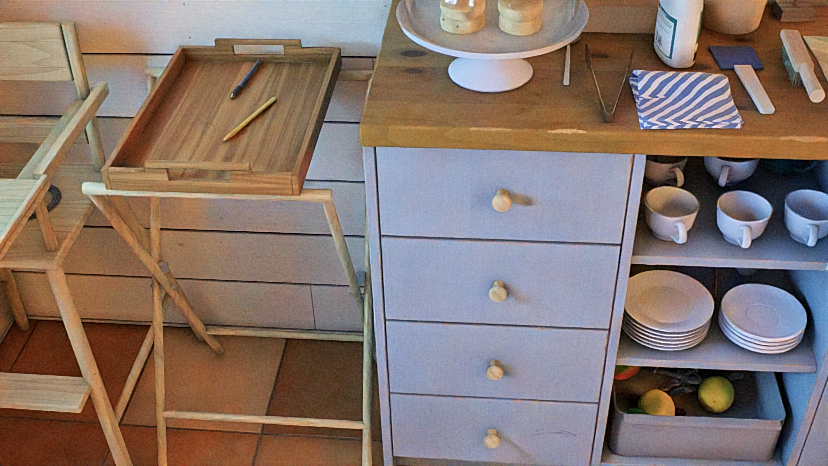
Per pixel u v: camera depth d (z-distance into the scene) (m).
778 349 1.697
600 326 1.667
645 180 1.751
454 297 1.657
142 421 2.163
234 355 2.326
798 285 1.824
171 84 1.783
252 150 1.590
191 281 2.312
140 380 2.267
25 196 1.547
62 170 1.940
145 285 2.335
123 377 2.276
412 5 1.521
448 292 1.652
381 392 1.824
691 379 2.001
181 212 2.184
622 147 1.412
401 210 1.553
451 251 1.596
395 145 1.448
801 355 1.716
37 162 1.660
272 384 2.246
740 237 1.565
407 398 1.826
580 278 1.605
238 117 1.678
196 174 1.538
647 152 1.413
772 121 1.411
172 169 1.552
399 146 1.449
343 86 1.942
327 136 2.020
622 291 1.613
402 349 1.747
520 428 1.848
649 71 1.486
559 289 1.624
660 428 1.838
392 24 1.707
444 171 1.499
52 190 1.877
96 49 1.943
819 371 1.685
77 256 2.299
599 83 1.515
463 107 1.466
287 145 1.600
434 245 1.591
